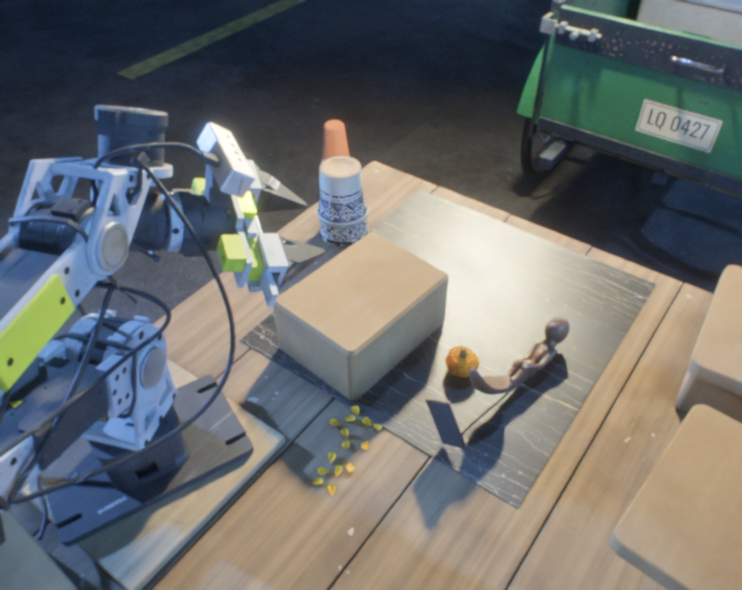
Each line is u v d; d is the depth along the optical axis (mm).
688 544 573
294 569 649
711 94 1617
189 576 644
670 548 571
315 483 716
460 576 644
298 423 774
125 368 586
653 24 2197
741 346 740
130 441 641
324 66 3241
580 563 653
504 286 943
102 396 562
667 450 642
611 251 2214
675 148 1749
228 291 938
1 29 3580
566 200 2426
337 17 3698
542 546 665
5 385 447
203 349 858
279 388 812
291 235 1031
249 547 665
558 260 984
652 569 563
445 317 898
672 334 877
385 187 1125
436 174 2551
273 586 637
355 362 749
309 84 3101
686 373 808
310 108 2933
